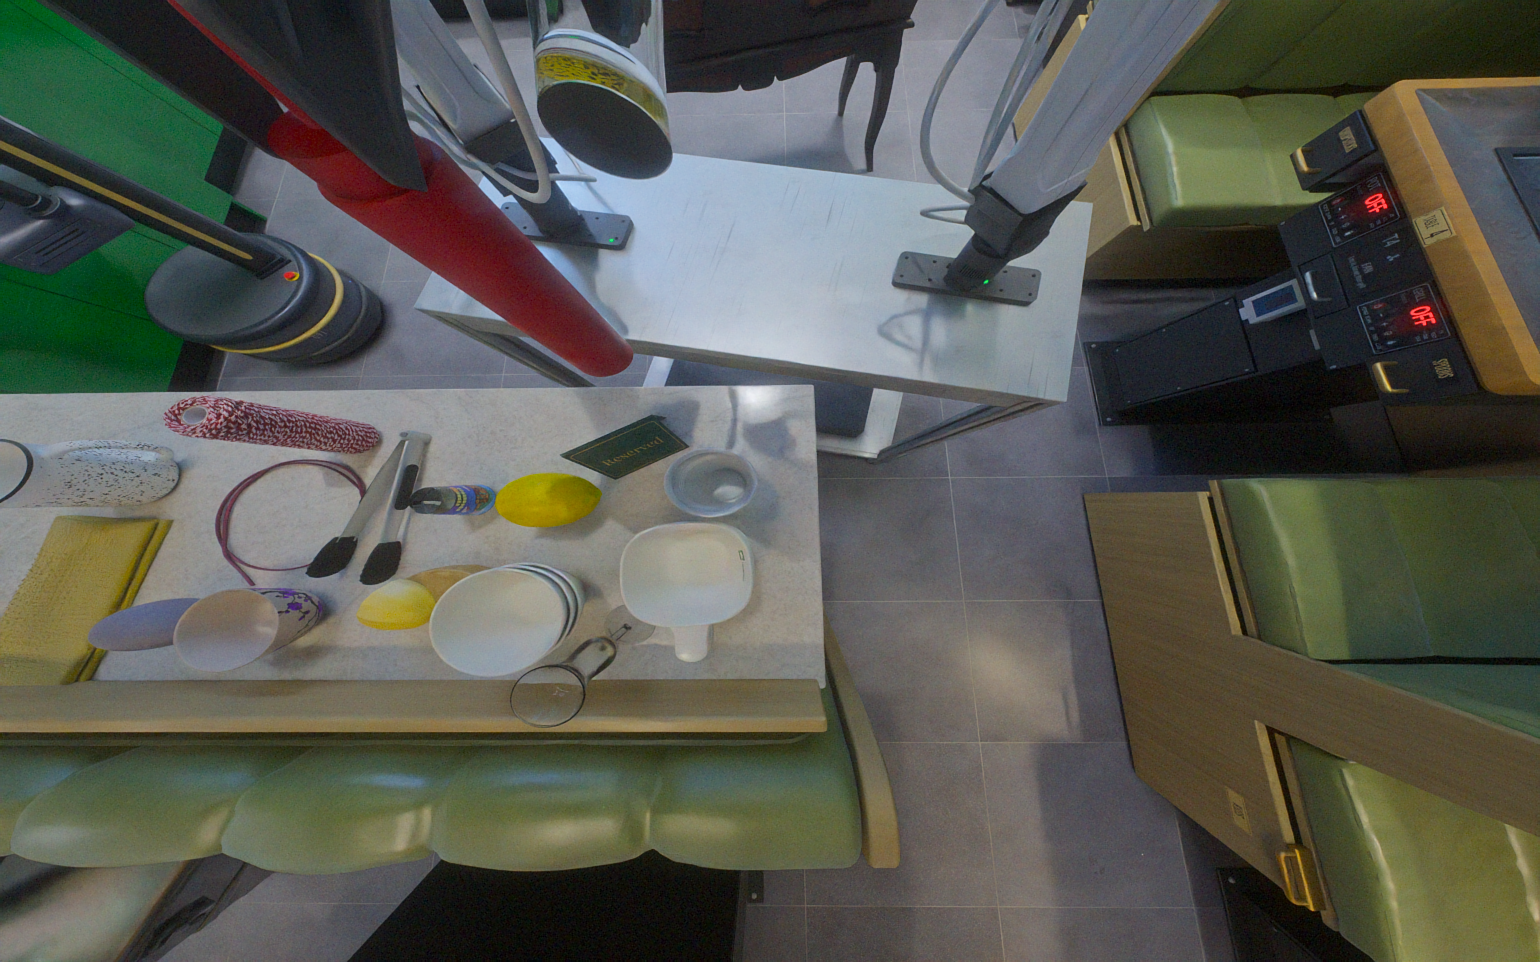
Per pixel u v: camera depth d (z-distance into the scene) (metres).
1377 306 0.611
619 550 0.347
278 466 0.366
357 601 0.341
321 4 0.087
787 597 0.337
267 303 1.071
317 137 0.110
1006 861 0.982
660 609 0.281
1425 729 0.554
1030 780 1.019
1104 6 0.182
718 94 1.533
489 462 0.367
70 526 0.348
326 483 0.364
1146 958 0.937
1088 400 1.241
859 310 0.438
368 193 0.120
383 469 0.347
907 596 1.122
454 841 0.240
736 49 0.996
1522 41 0.862
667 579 0.307
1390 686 0.592
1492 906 0.608
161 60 0.096
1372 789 0.645
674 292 0.446
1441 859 0.619
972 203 0.318
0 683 0.320
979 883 0.973
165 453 0.351
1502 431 1.021
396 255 1.394
